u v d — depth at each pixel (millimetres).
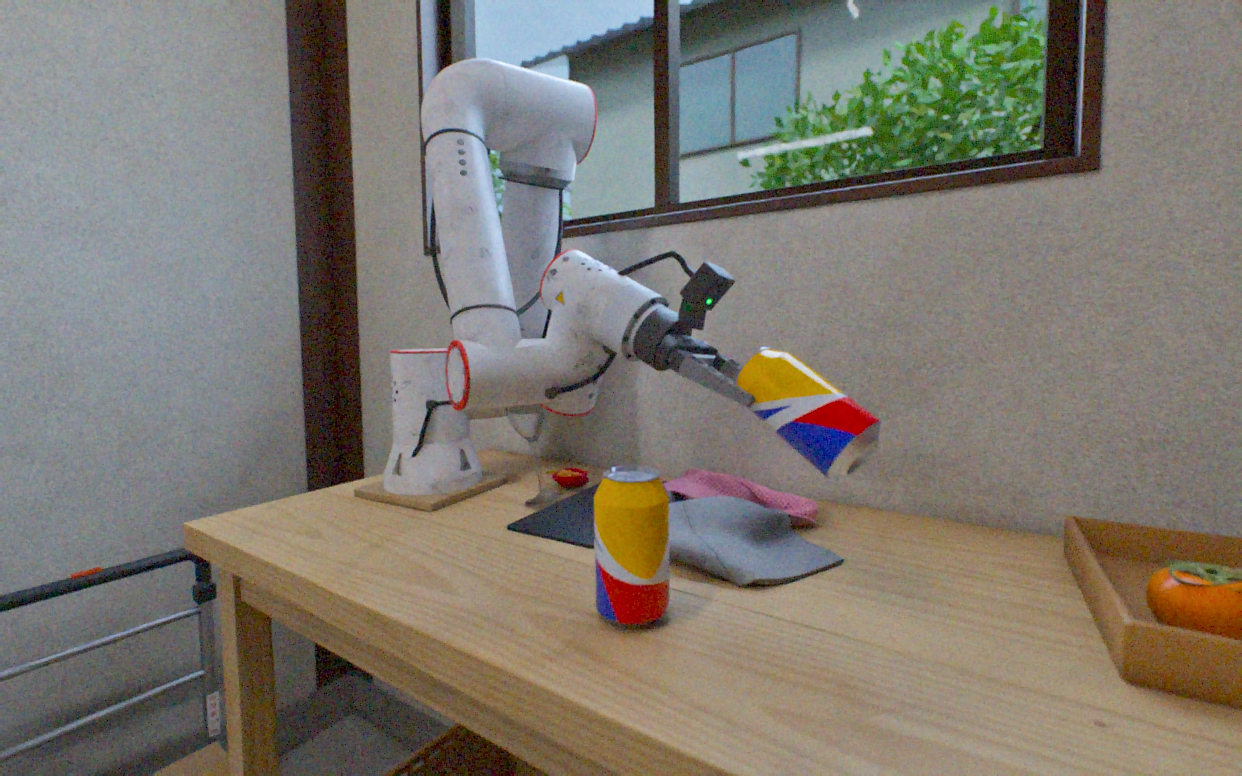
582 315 611
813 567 573
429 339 1293
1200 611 402
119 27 1112
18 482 1011
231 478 1298
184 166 1207
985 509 707
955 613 488
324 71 1449
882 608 498
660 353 533
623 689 389
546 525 707
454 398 622
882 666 412
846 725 351
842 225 782
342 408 1503
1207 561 548
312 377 1443
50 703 1053
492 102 723
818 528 698
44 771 1049
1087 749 330
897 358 753
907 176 781
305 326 1425
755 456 872
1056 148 690
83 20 1067
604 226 997
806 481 830
